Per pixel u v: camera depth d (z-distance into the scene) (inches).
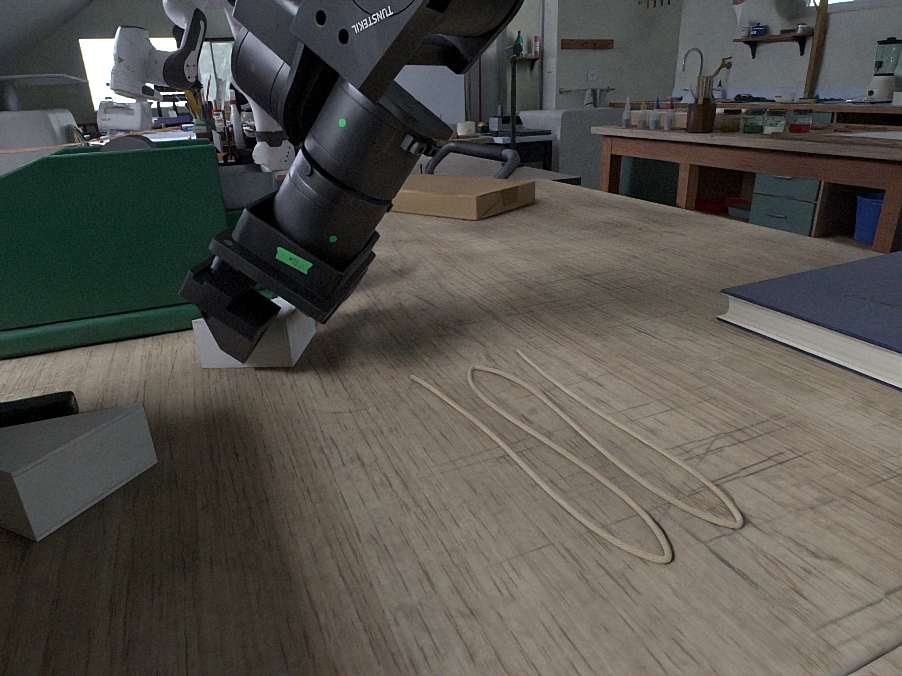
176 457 10.75
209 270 12.48
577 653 6.75
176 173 15.36
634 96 205.20
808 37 162.31
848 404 11.69
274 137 86.31
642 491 9.42
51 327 15.32
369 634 7.09
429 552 8.33
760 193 156.75
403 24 9.50
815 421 11.15
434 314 17.21
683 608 7.28
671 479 9.68
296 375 13.76
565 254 22.87
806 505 8.95
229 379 13.67
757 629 6.95
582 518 8.75
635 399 12.18
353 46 10.17
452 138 142.56
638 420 11.42
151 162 15.05
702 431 10.97
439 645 6.91
